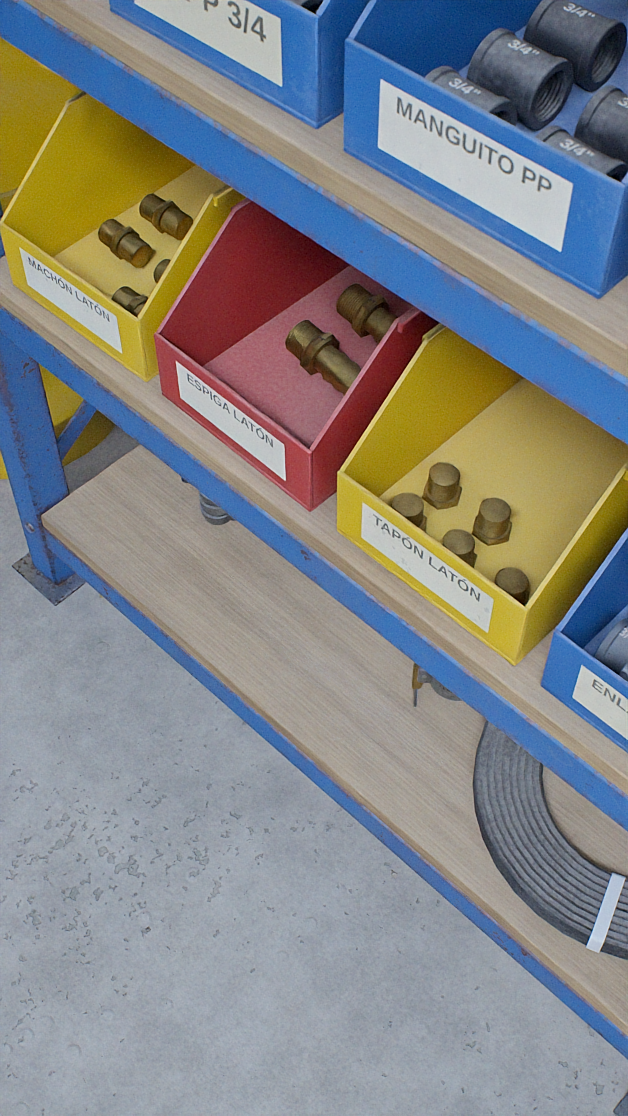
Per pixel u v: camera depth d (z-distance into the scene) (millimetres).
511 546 883
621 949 1019
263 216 928
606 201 554
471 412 939
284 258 975
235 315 973
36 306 1024
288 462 885
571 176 559
